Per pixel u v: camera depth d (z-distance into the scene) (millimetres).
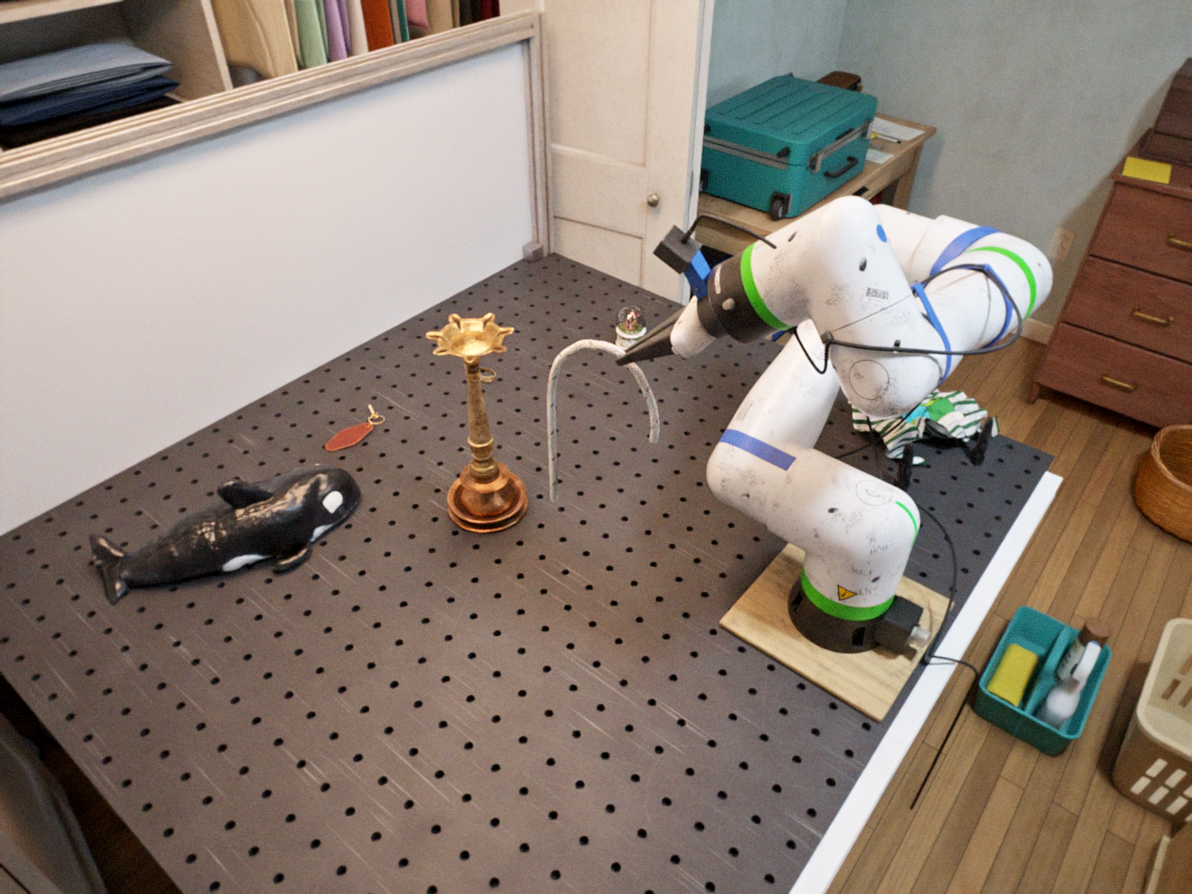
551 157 2103
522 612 1303
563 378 1759
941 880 1758
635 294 2025
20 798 1483
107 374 1426
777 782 1090
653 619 1286
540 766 1102
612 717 1158
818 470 1158
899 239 1236
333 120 1563
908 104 3183
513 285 2048
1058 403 3023
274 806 1055
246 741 1122
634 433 1625
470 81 1779
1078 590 2361
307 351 1737
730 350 1848
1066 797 1900
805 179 2361
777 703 1179
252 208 1508
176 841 1021
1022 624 2210
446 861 1008
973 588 1343
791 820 1052
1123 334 2666
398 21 1980
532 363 1798
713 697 1184
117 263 1363
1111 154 2854
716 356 1838
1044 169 3006
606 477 1529
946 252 1190
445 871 999
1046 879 1763
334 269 1705
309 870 997
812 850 1025
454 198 1882
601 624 1278
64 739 1120
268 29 1761
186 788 1071
